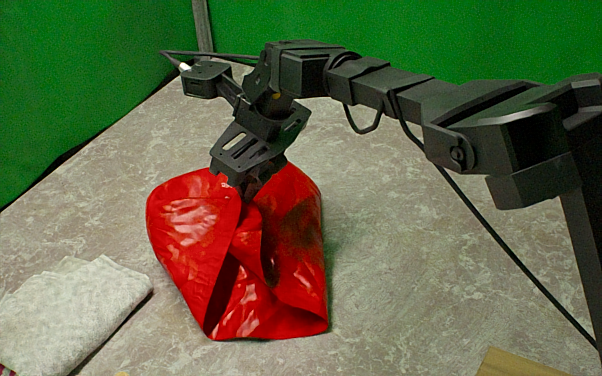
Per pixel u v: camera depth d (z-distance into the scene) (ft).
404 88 1.792
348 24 3.757
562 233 2.970
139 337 2.632
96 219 3.191
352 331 2.616
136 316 2.717
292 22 3.950
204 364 2.522
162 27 4.058
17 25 3.101
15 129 3.234
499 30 3.353
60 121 3.530
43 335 2.510
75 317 2.588
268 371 2.487
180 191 2.970
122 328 2.670
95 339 2.559
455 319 2.633
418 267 2.861
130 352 2.575
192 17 4.228
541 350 2.489
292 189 2.997
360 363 2.497
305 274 2.704
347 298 2.748
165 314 2.721
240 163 2.402
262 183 2.575
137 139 3.690
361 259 2.914
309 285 2.667
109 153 3.602
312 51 2.076
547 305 2.657
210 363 2.525
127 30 3.717
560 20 3.156
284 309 2.703
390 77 1.886
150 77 4.026
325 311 2.604
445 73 3.619
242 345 2.586
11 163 3.261
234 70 4.218
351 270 2.867
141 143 3.658
